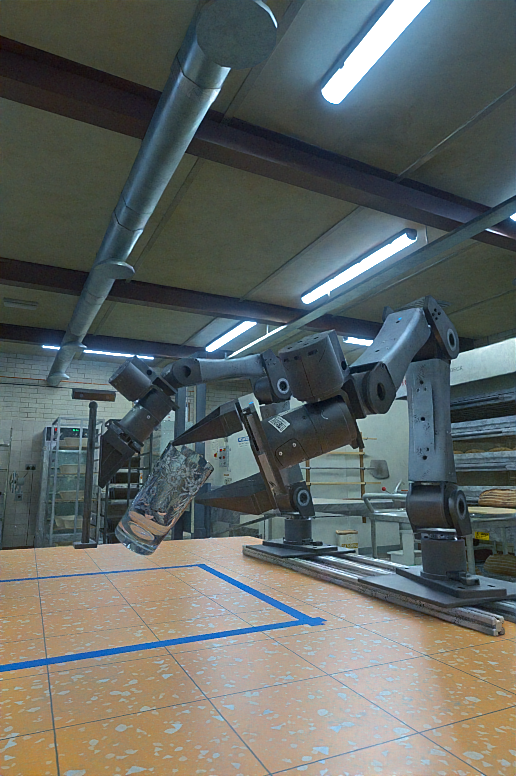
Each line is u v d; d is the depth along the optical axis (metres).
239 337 6.780
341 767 0.318
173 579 0.926
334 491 7.109
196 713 0.393
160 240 4.028
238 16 1.497
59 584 0.888
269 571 1.001
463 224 3.346
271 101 2.556
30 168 3.091
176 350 7.140
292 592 0.813
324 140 2.852
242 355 6.714
